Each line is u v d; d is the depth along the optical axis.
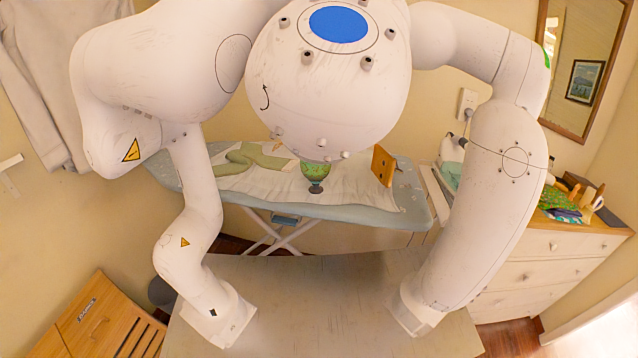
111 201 0.585
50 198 0.281
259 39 0.059
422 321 0.318
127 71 0.062
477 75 0.161
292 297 0.450
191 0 0.057
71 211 0.374
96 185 0.498
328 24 0.051
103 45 0.055
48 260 0.252
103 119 0.104
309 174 0.430
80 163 0.331
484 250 0.133
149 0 0.446
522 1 0.278
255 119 0.851
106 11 0.243
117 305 0.358
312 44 0.053
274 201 0.453
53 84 0.178
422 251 0.566
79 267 0.385
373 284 0.481
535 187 0.092
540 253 0.398
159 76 0.066
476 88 0.560
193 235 0.265
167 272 0.216
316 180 0.446
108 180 0.562
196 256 0.261
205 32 0.068
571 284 0.444
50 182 0.279
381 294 0.455
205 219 0.297
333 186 0.509
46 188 0.264
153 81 0.066
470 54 0.143
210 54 0.075
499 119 0.104
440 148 0.574
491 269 0.137
